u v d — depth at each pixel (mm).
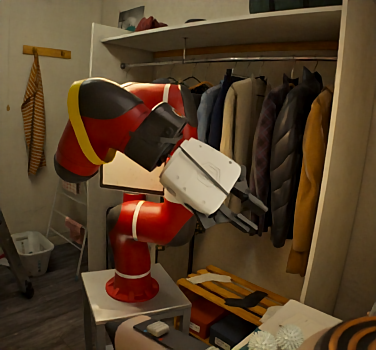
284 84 1393
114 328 232
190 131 911
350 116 1223
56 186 2956
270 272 1996
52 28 2602
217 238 2258
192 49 2186
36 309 2070
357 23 1115
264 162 1339
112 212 1077
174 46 2163
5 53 2371
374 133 1497
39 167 2735
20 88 2525
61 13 2625
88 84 496
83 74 2920
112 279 1289
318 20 1245
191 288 1768
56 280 2456
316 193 1218
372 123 1498
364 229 1581
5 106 2467
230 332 1666
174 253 2223
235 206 1577
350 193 1437
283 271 1932
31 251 2763
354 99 1227
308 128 1191
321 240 1243
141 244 1172
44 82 2665
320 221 1182
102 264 2504
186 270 2362
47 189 2894
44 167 2743
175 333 187
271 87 1619
